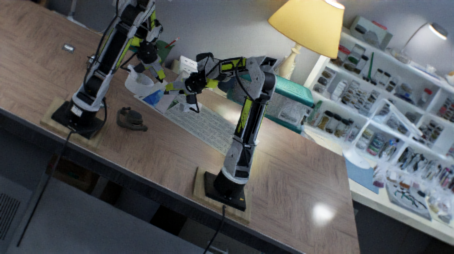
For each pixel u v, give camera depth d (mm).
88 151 2739
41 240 3379
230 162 2846
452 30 4199
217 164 3095
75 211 3670
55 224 3518
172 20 4187
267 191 3102
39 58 3128
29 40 3216
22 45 3151
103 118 2973
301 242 2897
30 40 3220
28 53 3118
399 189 4164
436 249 4548
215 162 3101
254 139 2866
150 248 3708
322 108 4353
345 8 4158
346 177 3561
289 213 3037
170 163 2930
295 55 4032
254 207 2951
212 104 3537
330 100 4225
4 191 3074
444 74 4295
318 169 3492
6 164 3128
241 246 4064
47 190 3701
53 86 2994
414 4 4147
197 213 2776
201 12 4170
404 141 4326
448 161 4358
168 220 4412
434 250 4564
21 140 3320
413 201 4107
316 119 4270
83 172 4369
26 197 3079
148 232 3808
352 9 4160
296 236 2916
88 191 4300
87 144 2746
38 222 3471
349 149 4244
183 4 4154
